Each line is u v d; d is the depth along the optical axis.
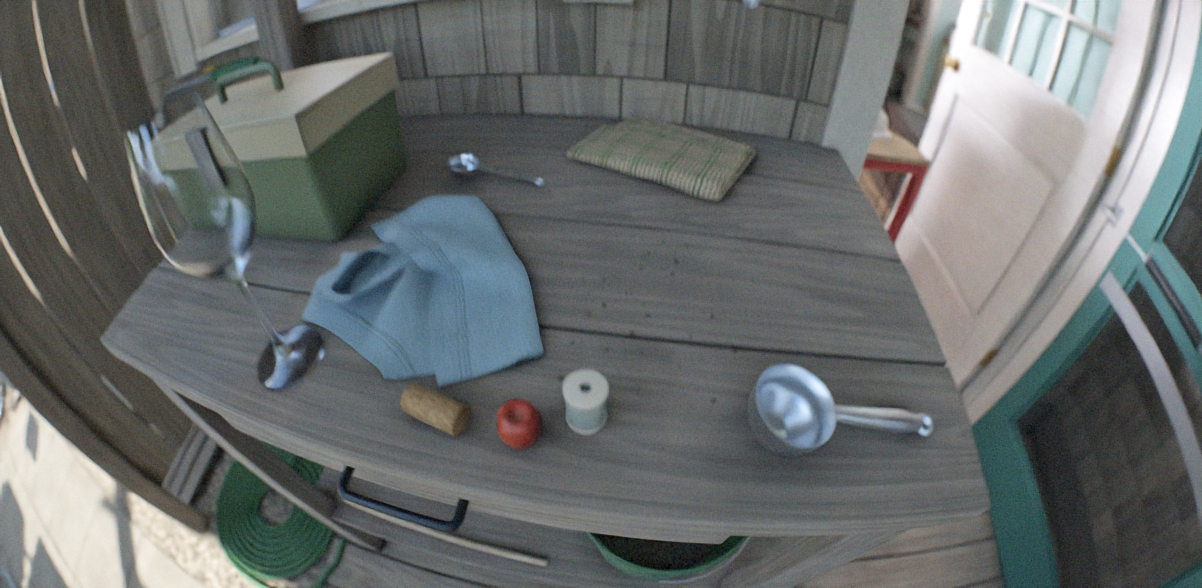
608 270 0.393
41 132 0.308
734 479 0.256
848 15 0.474
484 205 0.441
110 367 0.597
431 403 0.267
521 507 0.258
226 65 0.572
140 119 0.611
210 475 0.990
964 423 0.270
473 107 0.668
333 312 0.347
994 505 0.904
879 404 0.290
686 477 0.258
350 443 0.264
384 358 0.314
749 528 0.239
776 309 0.362
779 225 0.451
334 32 0.576
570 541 0.751
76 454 0.843
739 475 0.258
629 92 0.622
